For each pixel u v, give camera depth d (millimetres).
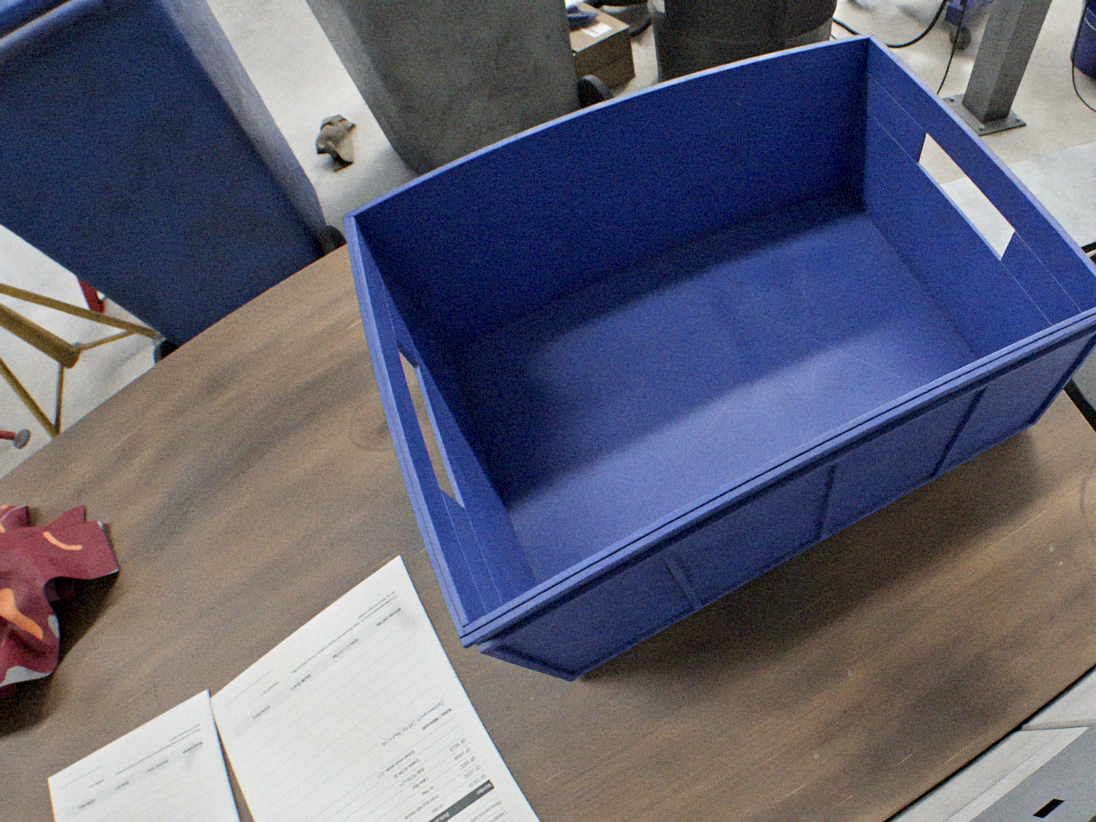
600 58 1630
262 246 1107
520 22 1191
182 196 861
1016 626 466
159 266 920
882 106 449
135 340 1225
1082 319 352
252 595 370
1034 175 1022
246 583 372
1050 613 474
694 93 383
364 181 1514
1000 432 488
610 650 399
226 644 354
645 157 410
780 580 449
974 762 443
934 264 508
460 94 1220
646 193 441
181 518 372
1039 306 425
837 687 432
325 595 384
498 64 1239
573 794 380
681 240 510
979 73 1805
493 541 349
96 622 328
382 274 327
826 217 552
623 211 443
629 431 458
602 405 461
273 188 1034
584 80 1509
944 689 443
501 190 359
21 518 320
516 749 381
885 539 471
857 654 441
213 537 375
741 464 464
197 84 734
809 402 489
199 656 346
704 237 523
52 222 668
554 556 420
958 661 451
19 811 265
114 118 649
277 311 442
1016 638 463
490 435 439
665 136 403
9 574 283
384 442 427
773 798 402
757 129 445
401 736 366
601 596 305
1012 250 418
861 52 424
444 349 435
